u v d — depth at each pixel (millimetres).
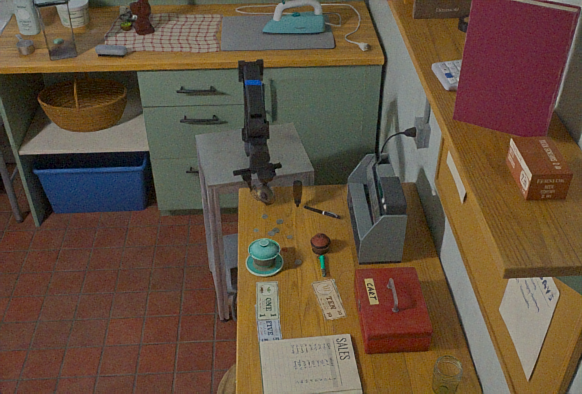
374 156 2253
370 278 1982
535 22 1089
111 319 2953
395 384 1795
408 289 1948
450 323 1961
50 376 2717
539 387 1372
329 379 1791
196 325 2929
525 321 1427
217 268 2739
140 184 3411
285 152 2647
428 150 2289
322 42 3018
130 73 3584
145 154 3414
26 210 3532
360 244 2094
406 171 2652
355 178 2340
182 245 3328
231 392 2105
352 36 3082
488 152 1174
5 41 3022
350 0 3390
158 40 3036
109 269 3194
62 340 2861
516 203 1064
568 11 1056
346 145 3229
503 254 973
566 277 1087
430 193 2282
